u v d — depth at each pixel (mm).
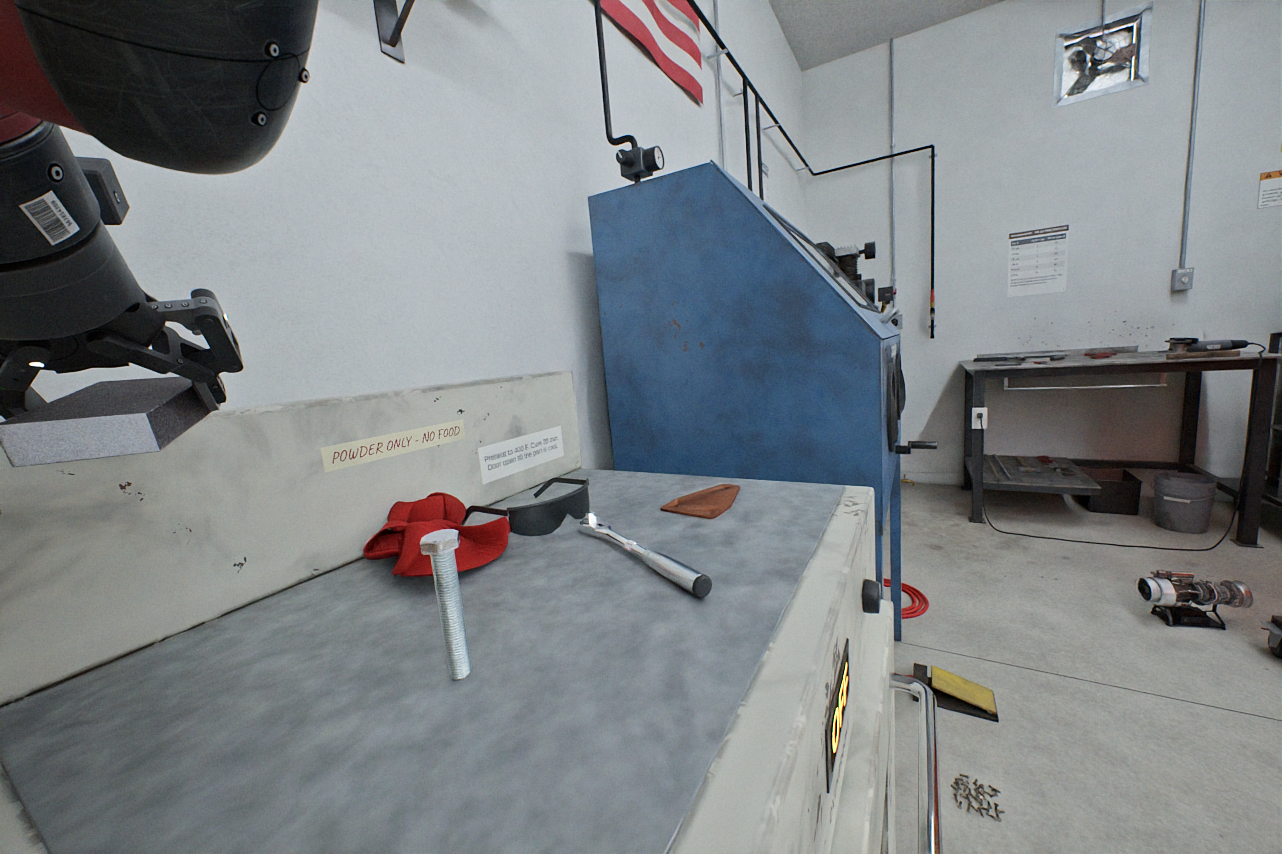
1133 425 2912
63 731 328
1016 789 1169
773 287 901
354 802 255
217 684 365
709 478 819
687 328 1001
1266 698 1376
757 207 892
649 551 501
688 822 234
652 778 255
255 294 623
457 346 894
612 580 480
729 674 330
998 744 1297
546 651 373
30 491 375
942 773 1227
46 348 267
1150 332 2807
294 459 533
